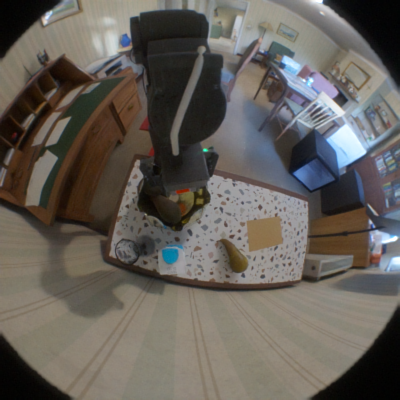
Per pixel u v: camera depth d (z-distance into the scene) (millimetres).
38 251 186
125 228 411
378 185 614
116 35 560
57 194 296
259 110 1506
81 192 776
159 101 69
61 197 577
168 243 410
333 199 982
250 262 407
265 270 400
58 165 319
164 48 55
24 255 122
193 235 422
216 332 161
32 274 101
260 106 1542
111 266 375
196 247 412
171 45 55
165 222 407
